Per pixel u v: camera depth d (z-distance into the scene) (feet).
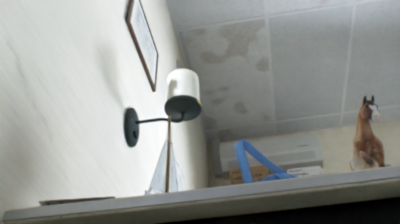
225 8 8.839
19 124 2.130
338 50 9.805
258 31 9.322
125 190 3.725
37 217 1.723
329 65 10.160
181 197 1.672
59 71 2.737
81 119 2.978
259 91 10.778
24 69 2.277
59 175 2.483
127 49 4.673
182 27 9.181
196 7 8.800
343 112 11.488
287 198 1.632
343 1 8.783
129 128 4.034
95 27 3.653
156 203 1.670
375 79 10.569
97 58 3.567
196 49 9.663
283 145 10.989
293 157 10.729
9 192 1.937
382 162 1.931
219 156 11.664
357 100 11.150
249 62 10.013
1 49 2.077
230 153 11.095
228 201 1.637
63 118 2.677
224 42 9.531
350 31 9.375
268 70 10.228
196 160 9.246
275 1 8.741
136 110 4.617
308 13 8.992
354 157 2.071
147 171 4.647
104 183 3.223
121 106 4.053
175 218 1.731
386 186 1.589
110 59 3.948
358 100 11.151
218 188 1.675
